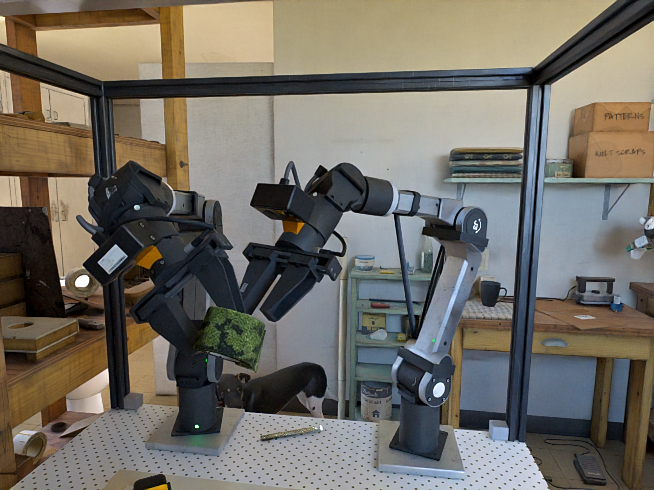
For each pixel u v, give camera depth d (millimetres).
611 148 1878
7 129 846
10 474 790
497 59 2136
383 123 2262
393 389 2450
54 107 4259
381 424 848
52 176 1563
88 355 1090
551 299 2211
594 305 2103
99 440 815
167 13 1366
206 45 3472
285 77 784
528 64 2118
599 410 2203
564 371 2289
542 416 2337
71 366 1032
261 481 704
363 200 641
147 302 514
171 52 1382
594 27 514
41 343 949
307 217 541
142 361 3287
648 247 1816
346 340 2454
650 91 2052
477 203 2243
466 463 752
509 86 736
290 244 560
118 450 784
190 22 2985
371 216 2337
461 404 2400
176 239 523
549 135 2146
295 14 2257
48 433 1575
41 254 1159
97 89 822
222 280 494
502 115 2167
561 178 1892
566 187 2166
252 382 1933
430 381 719
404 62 2206
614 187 2132
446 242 783
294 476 716
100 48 3561
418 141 2247
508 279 2270
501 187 2214
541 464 2087
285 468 737
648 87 2051
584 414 2303
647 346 1789
